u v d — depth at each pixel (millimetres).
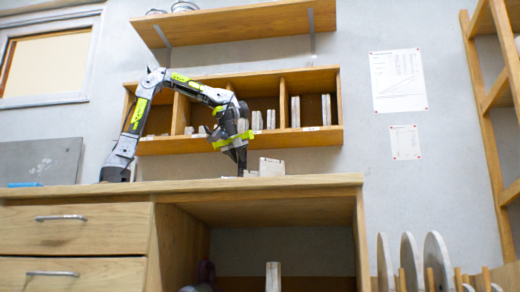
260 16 1861
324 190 1137
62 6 2395
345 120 1788
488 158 1599
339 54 1904
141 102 1461
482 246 1523
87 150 1963
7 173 1961
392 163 1688
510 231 1487
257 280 1610
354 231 1394
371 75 1839
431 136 1698
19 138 2058
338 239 1622
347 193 1123
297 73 1700
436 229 1572
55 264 1179
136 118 1439
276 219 1545
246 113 1569
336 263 1593
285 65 1935
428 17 1890
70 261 1174
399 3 1942
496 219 1546
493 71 1747
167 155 1880
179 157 1866
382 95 1797
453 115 1712
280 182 1135
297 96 1861
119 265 1145
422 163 1667
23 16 2431
